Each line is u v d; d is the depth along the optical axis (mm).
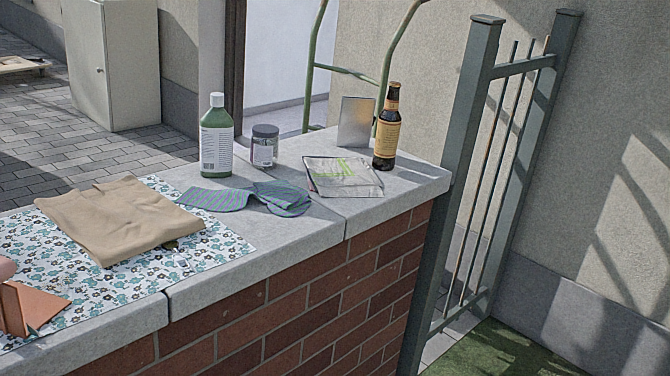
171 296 878
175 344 968
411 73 2205
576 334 1982
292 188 1224
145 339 910
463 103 1406
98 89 3423
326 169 1347
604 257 1848
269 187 1218
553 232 1954
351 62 2413
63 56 4642
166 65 3523
